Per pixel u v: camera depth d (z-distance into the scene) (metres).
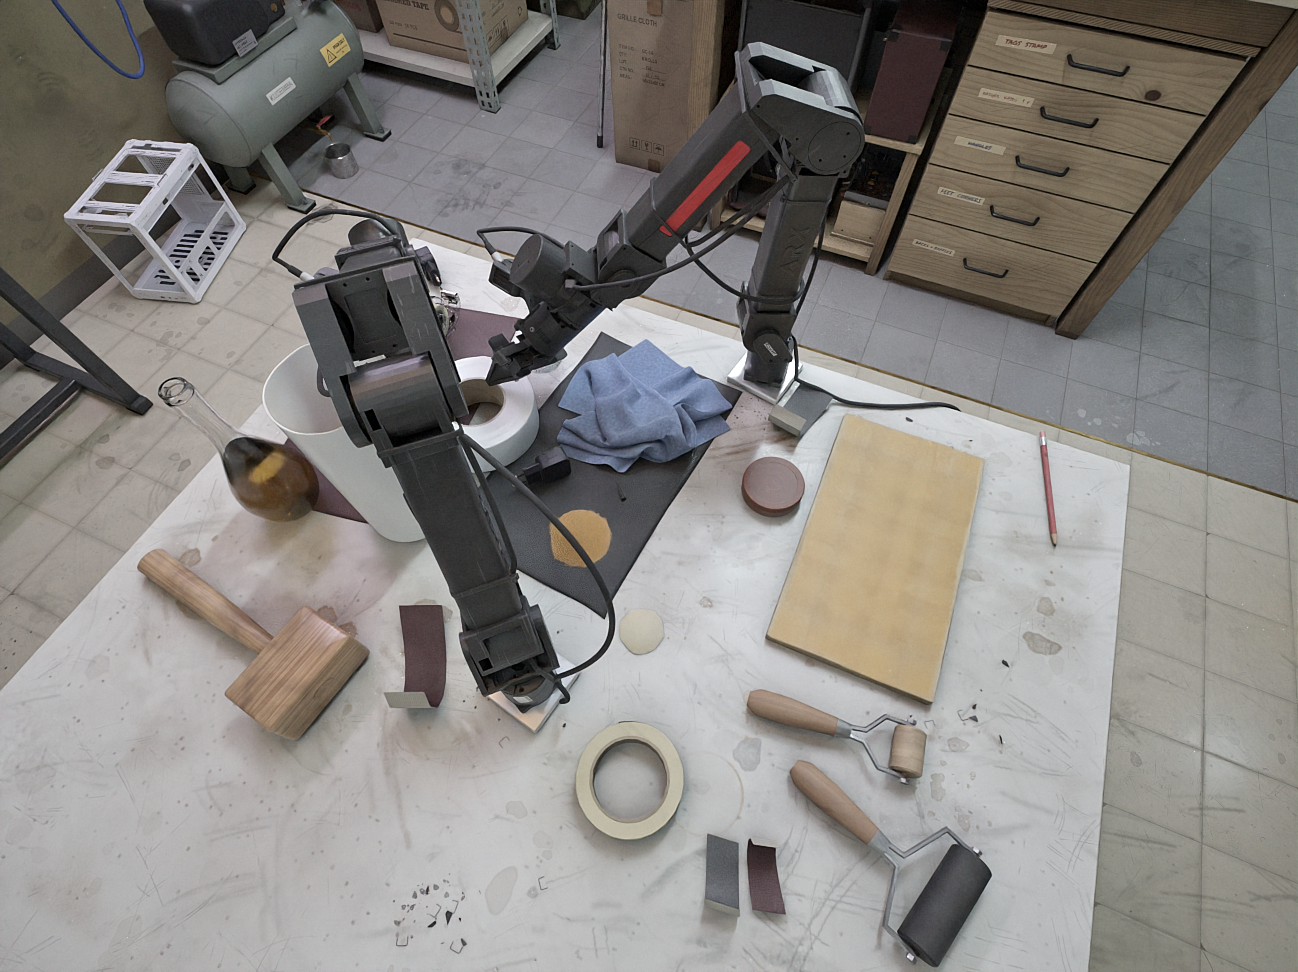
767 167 2.286
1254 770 1.464
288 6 2.255
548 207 2.428
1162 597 1.667
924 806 0.673
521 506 0.847
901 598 0.768
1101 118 1.599
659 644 0.757
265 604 0.782
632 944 0.615
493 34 2.696
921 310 2.165
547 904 0.631
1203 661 1.586
